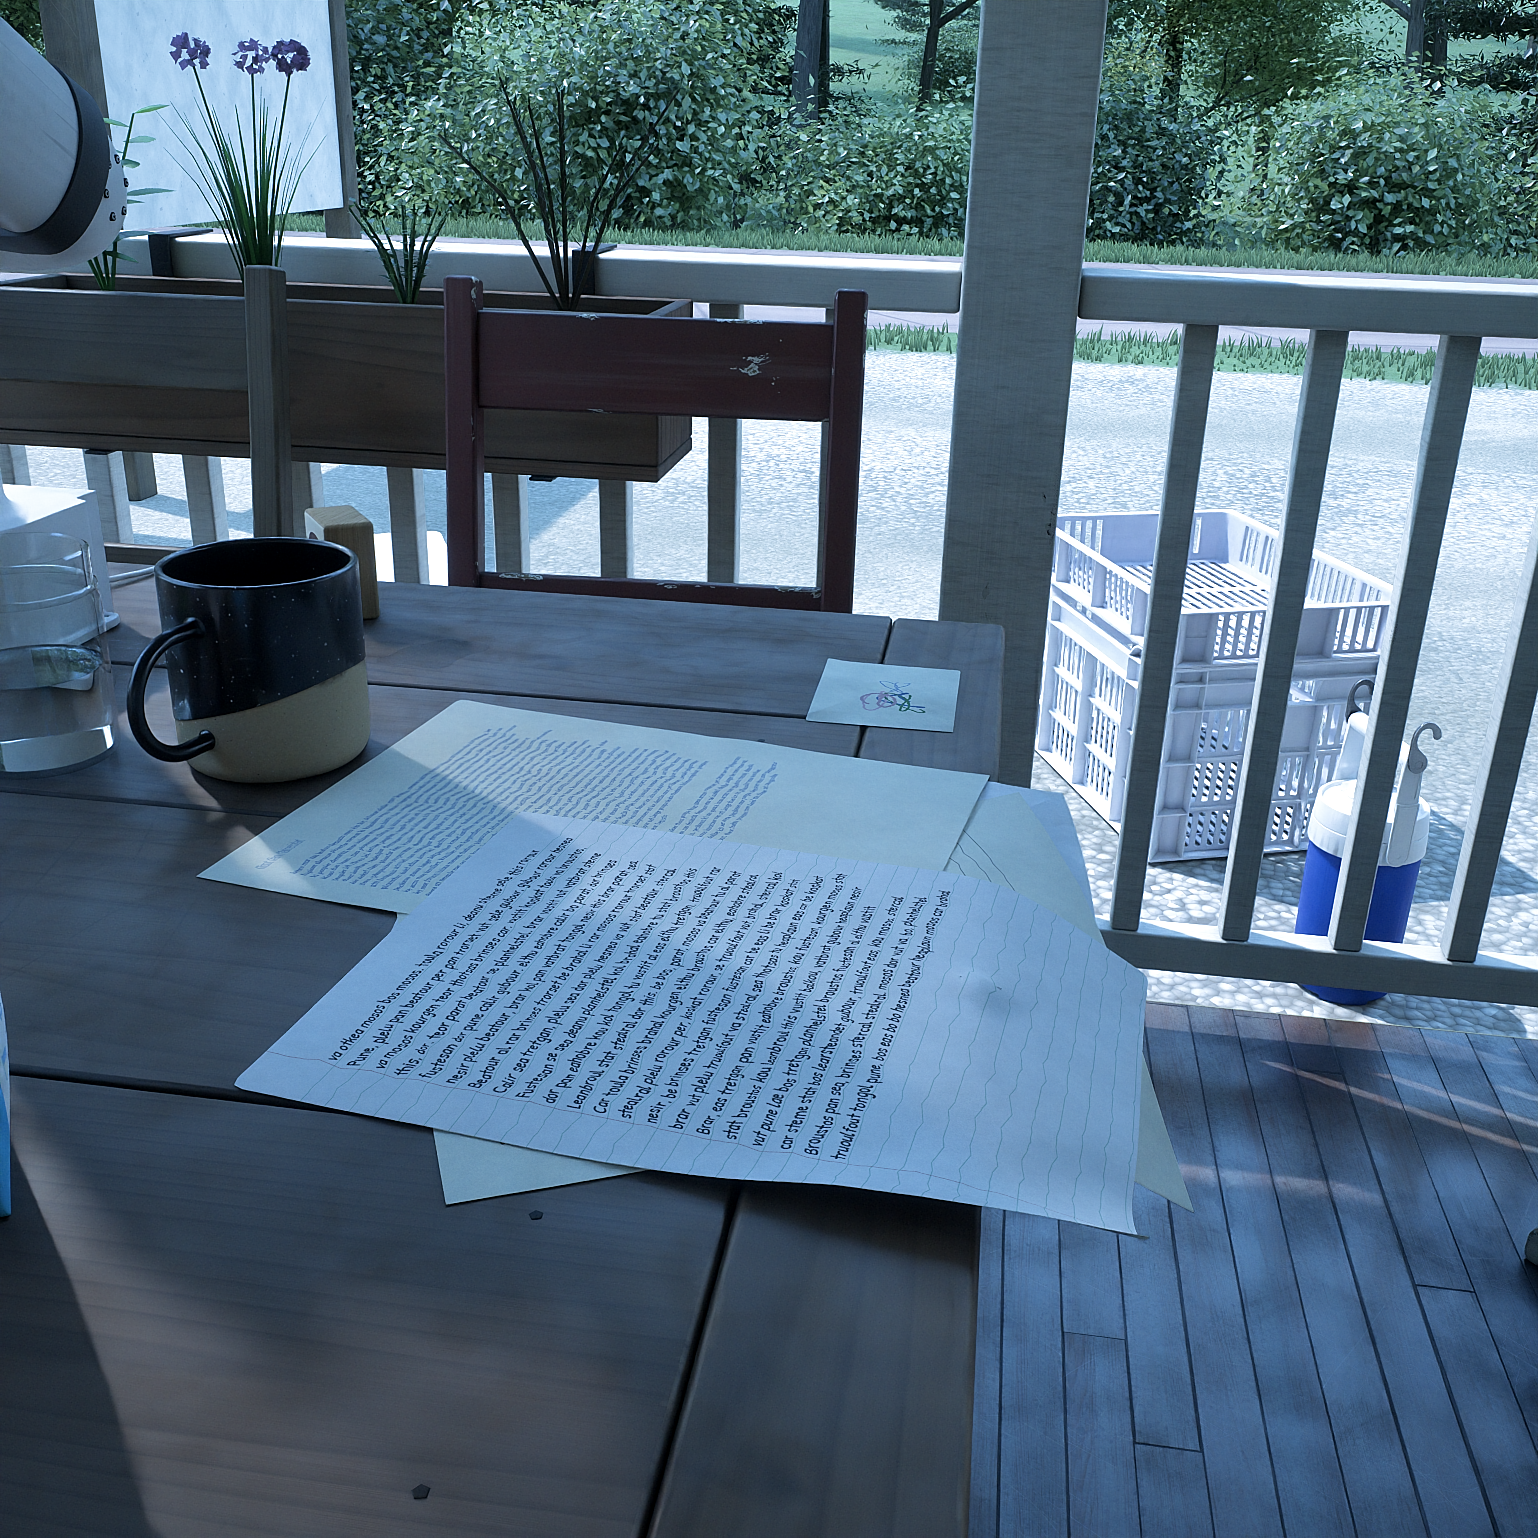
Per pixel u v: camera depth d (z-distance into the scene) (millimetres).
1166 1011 1948
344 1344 379
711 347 1342
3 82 642
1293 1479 1273
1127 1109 511
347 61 5409
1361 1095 1788
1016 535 1651
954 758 742
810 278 1597
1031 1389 1356
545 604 960
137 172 4216
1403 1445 1309
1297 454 1617
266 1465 344
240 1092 475
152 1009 517
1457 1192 1627
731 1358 378
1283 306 1538
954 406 1611
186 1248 409
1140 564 2759
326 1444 350
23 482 1872
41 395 1585
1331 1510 1245
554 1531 330
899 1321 391
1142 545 2766
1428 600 1652
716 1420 359
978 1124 468
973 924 582
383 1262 406
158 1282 397
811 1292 400
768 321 1335
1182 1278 1493
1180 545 1671
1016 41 1471
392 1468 345
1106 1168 474
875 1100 475
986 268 1553
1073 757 2630
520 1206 429
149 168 4272
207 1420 356
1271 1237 1552
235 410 1558
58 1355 373
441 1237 416
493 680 828
